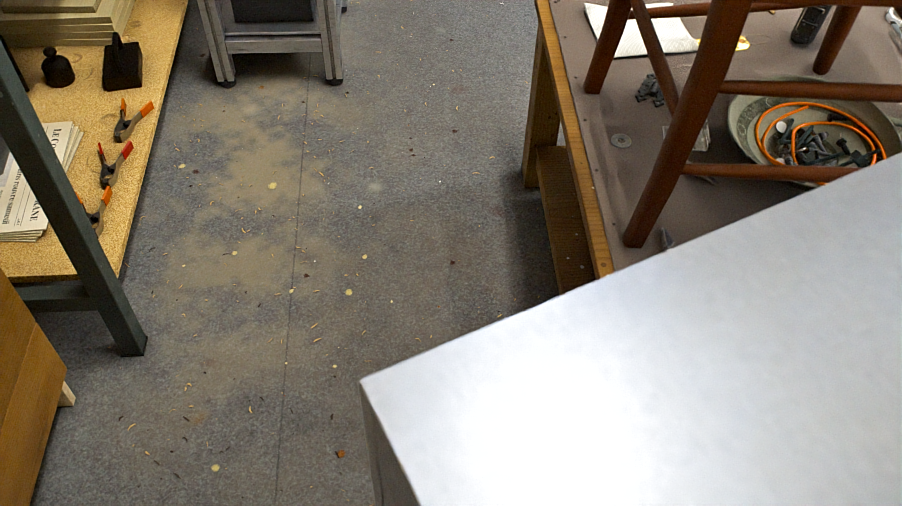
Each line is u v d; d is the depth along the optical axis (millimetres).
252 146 1903
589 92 1324
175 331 1568
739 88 910
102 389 1484
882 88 906
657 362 578
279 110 1987
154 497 1355
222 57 1963
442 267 1679
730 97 1329
